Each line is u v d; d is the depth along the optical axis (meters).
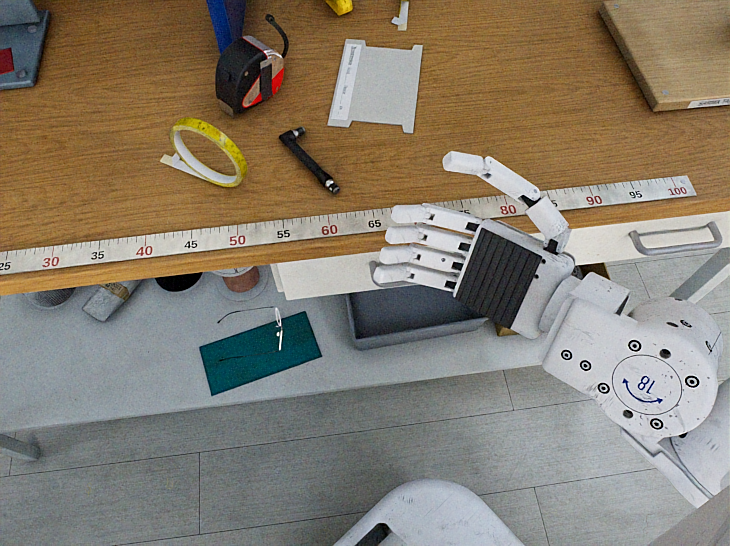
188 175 0.636
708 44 0.713
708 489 0.382
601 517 1.283
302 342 1.263
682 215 0.633
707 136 0.660
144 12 0.778
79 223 0.605
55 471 1.341
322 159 0.646
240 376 1.225
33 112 0.687
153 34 0.755
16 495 1.314
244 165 0.583
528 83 0.704
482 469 1.338
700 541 0.101
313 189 0.625
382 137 0.662
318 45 0.741
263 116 0.679
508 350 1.254
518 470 1.336
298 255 0.600
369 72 0.713
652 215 0.624
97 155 0.652
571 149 0.651
